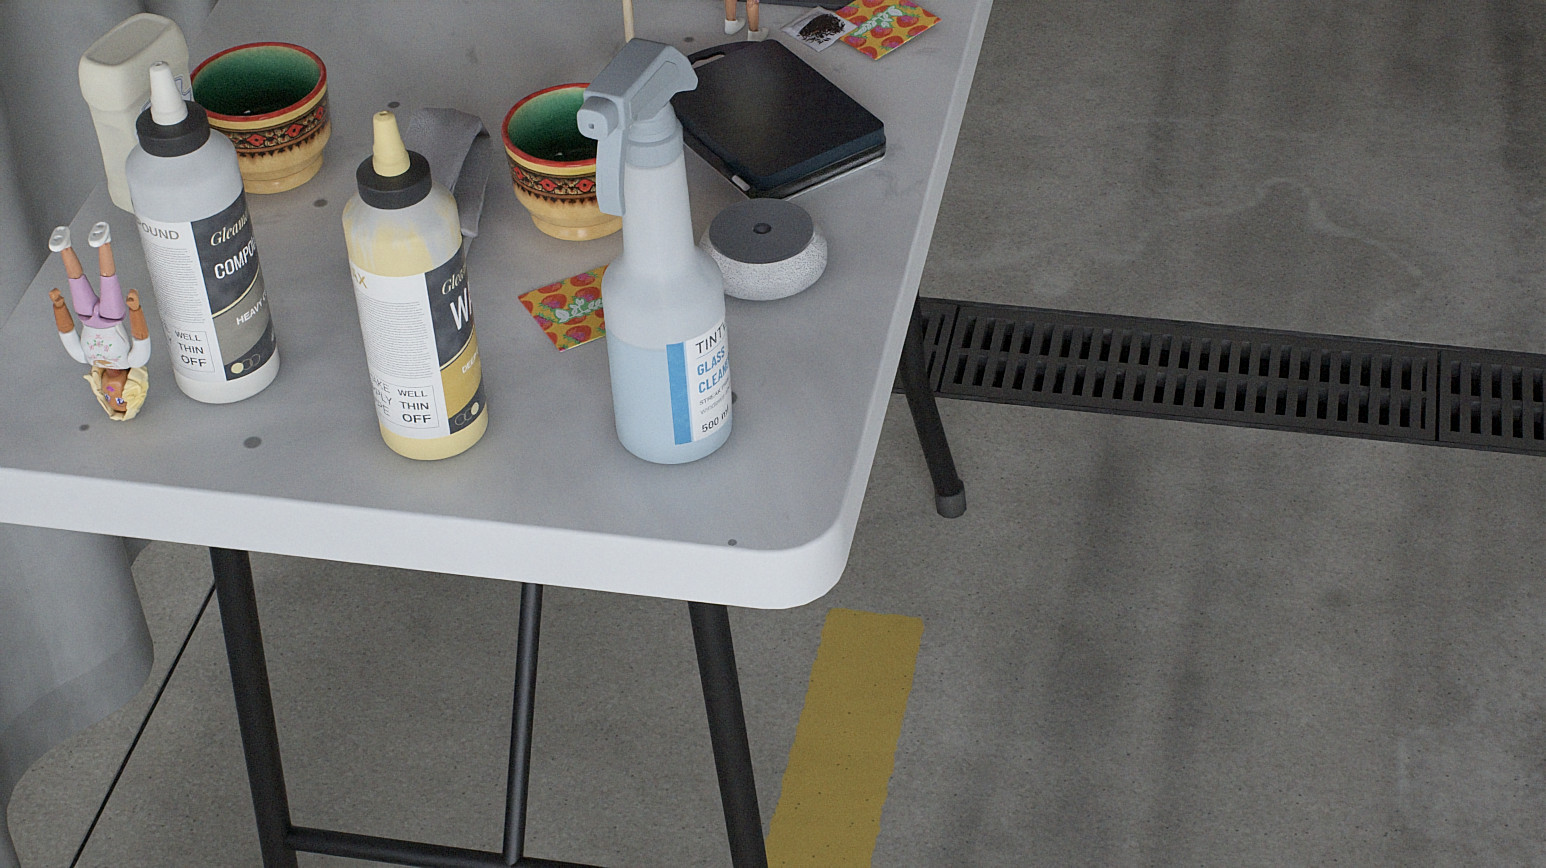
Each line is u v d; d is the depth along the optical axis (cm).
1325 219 290.8
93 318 152.5
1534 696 236.3
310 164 174.3
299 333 163.3
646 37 187.0
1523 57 313.3
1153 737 234.6
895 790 231.2
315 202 173.6
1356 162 298.6
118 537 227.8
